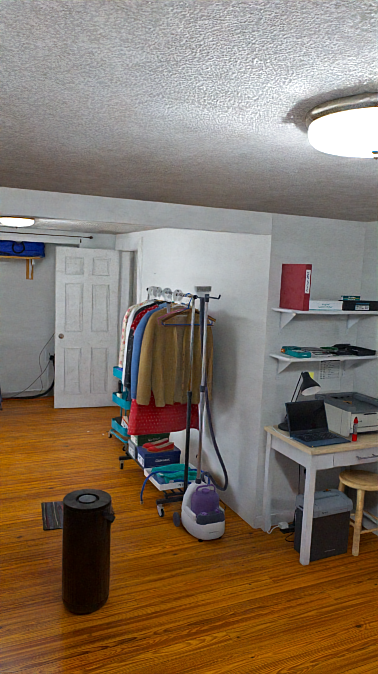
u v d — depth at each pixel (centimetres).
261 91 115.4
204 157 186.2
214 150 174.6
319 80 107.4
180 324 388.8
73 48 96.7
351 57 95.4
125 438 565.1
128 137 162.0
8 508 393.9
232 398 405.7
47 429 584.0
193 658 250.5
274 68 102.1
